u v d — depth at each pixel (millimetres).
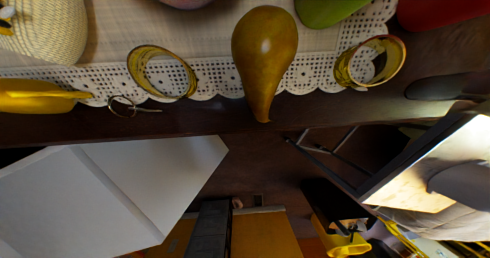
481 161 313
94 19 113
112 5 109
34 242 268
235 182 1290
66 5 94
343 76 137
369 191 380
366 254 1795
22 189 237
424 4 103
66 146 211
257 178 1279
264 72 98
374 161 1252
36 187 234
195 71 137
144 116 160
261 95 115
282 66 97
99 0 107
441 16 104
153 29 118
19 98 103
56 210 244
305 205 1560
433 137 301
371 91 160
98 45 122
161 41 123
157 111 151
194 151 545
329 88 154
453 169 322
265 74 99
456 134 277
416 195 385
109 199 229
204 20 117
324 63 140
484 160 313
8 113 149
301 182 1316
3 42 88
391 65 133
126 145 300
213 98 153
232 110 162
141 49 111
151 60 130
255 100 123
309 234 1950
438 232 839
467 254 1590
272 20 75
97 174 224
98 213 239
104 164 241
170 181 349
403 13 118
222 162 1151
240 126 174
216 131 177
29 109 111
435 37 135
